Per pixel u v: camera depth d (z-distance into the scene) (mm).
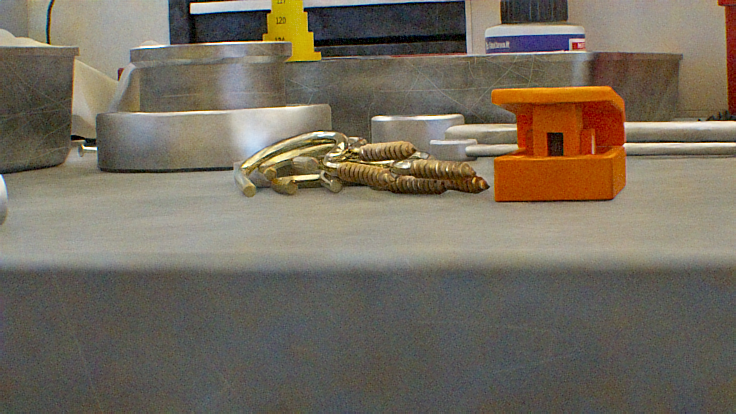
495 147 618
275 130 623
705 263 297
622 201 413
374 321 316
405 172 458
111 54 3459
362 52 2725
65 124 694
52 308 336
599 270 303
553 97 419
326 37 2766
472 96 716
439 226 364
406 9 2722
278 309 321
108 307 332
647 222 356
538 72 705
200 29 2829
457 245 323
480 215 388
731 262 296
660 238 322
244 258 324
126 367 332
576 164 419
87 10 3468
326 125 649
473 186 455
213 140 616
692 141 647
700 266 298
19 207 468
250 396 325
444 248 319
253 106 638
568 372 306
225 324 325
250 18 2801
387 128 672
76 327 334
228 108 633
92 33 3468
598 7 1064
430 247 322
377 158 473
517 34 988
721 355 297
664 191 441
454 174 442
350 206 429
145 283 329
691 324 299
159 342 329
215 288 325
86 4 3467
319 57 1035
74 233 379
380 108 730
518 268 307
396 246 326
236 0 3023
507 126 668
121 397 333
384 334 316
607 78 734
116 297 331
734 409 297
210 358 326
